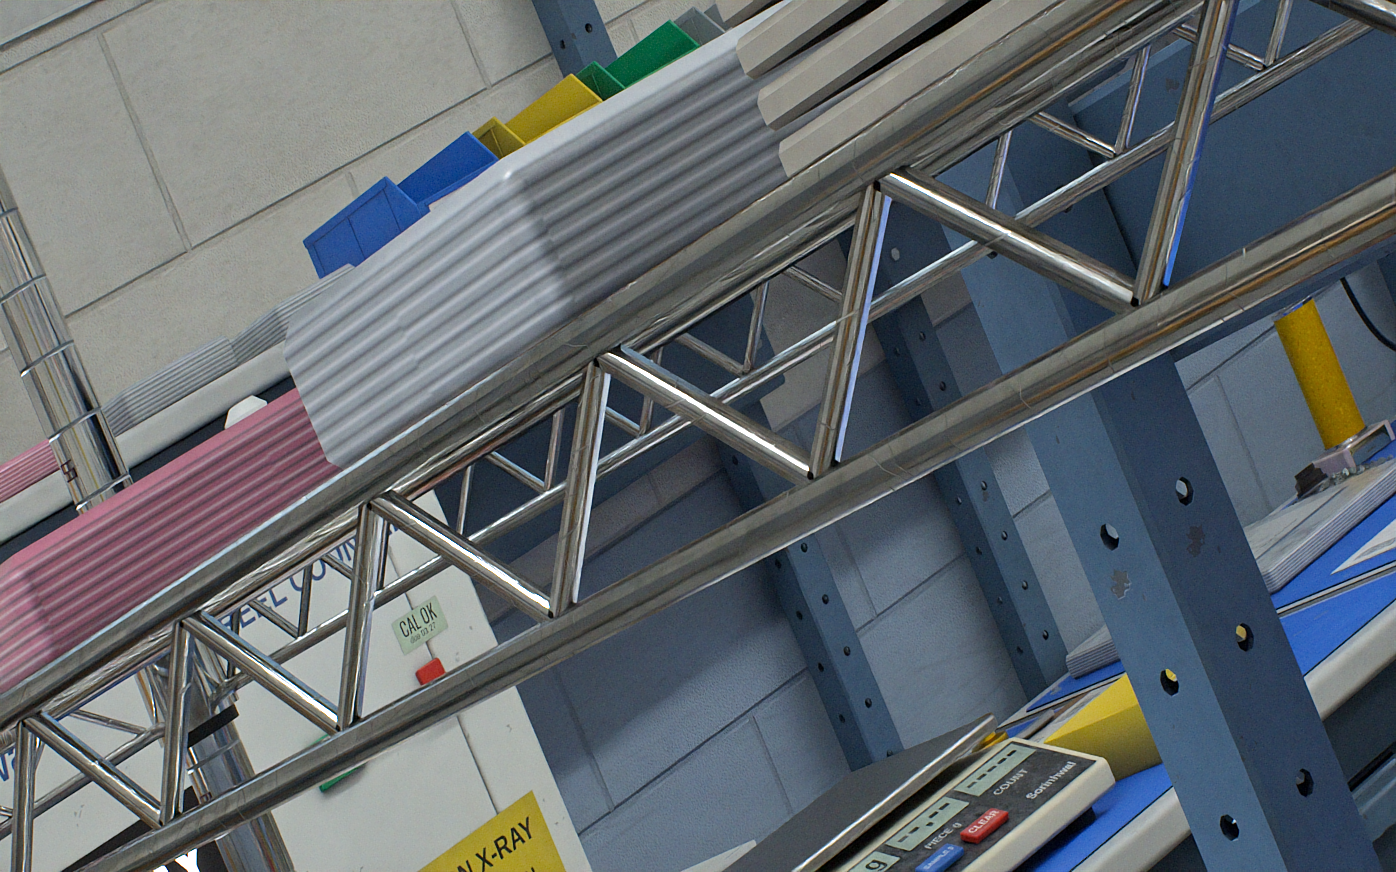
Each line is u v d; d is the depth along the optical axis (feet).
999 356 4.526
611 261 2.200
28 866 2.154
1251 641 4.487
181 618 1.915
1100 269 1.352
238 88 11.970
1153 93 4.407
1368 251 4.240
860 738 12.594
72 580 2.920
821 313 13.165
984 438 1.418
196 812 1.969
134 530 2.954
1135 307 1.337
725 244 1.490
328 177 12.094
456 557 1.712
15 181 11.431
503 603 12.122
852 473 1.479
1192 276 1.312
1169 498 4.455
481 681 1.721
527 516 4.282
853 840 10.134
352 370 2.348
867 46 1.682
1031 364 1.386
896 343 13.118
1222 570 4.479
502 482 11.833
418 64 12.398
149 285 11.622
